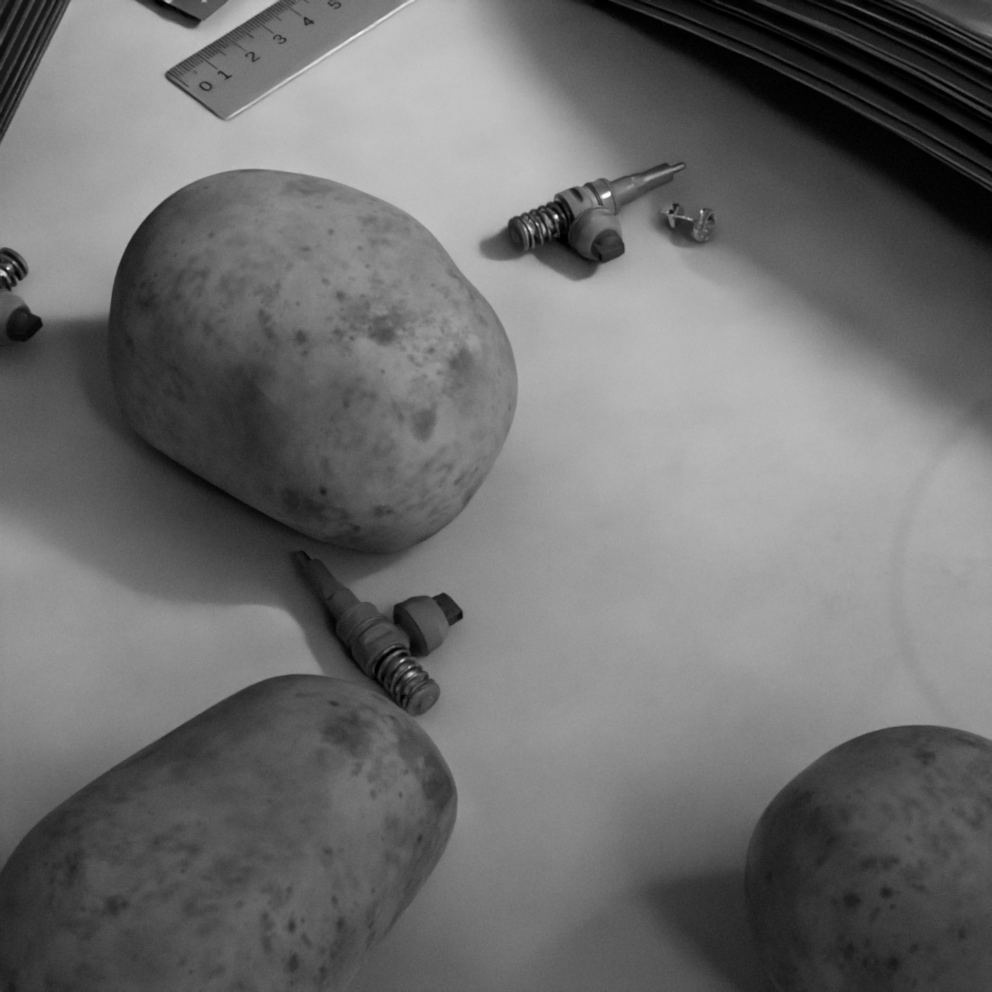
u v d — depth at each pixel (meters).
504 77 0.703
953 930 0.462
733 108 0.694
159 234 0.583
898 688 0.579
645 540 0.605
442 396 0.570
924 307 0.649
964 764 0.488
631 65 0.705
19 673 0.584
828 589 0.596
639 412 0.629
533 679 0.581
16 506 0.614
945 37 0.624
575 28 0.715
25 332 0.636
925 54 0.633
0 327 0.636
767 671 0.582
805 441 0.623
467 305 0.581
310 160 0.684
